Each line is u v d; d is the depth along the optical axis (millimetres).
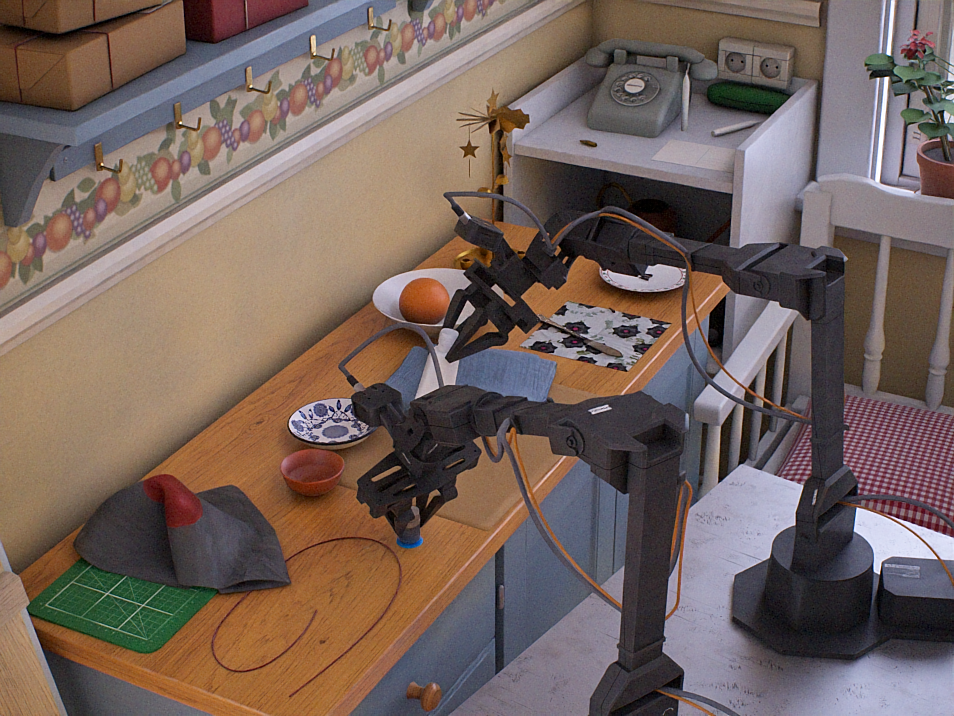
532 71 2913
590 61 2974
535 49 2904
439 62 2569
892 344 3095
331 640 1786
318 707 1687
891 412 2774
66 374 1935
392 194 2555
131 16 1666
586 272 2605
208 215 2094
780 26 2934
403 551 1935
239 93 2130
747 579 2046
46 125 1566
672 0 2999
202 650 1770
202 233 2125
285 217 2296
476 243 1979
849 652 1913
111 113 1593
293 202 2306
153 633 1791
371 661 1754
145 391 2086
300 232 2339
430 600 1850
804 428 2778
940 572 1974
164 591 1860
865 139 2927
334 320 2479
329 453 2067
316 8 1891
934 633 1941
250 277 2249
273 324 2328
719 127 2895
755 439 2870
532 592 2223
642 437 1505
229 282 2206
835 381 1870
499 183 2580
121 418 2052
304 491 2016
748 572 2059
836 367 1865
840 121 2935
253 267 2250
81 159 1863
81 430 1984
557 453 1542
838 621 1938
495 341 2023
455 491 1909
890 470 2610
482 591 2048
